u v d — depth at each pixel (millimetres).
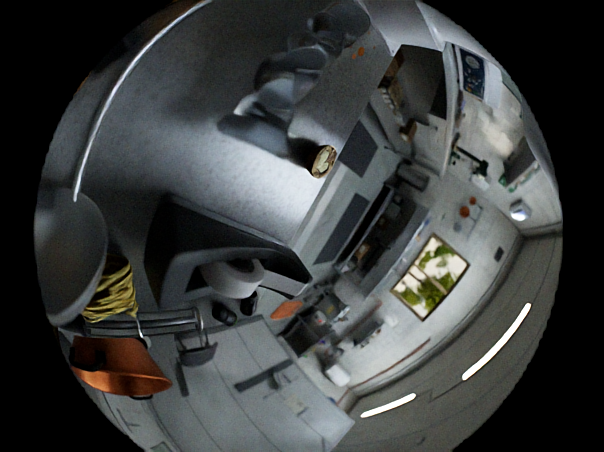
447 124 576
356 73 116
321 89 114
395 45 93
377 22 57
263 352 1861
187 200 108
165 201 83
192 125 80
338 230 2300
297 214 205
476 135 817
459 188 1910
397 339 2508
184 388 666
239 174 128
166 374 927
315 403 1383
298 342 3925
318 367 3389
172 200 87
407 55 590
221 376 1289
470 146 1050
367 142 1535
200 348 1070
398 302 2631
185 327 192
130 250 91
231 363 1505
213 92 73
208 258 91
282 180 160
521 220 753
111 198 63
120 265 80
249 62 69
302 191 186
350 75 115
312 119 133
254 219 168
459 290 1848
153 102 51
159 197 92
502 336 593
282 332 4014
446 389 885
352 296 3299
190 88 61
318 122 139
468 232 1814
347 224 2374
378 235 3016
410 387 1669
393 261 2245
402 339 2439
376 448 653
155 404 538
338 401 2526
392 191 2304
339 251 2822
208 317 214
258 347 1898
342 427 1072
